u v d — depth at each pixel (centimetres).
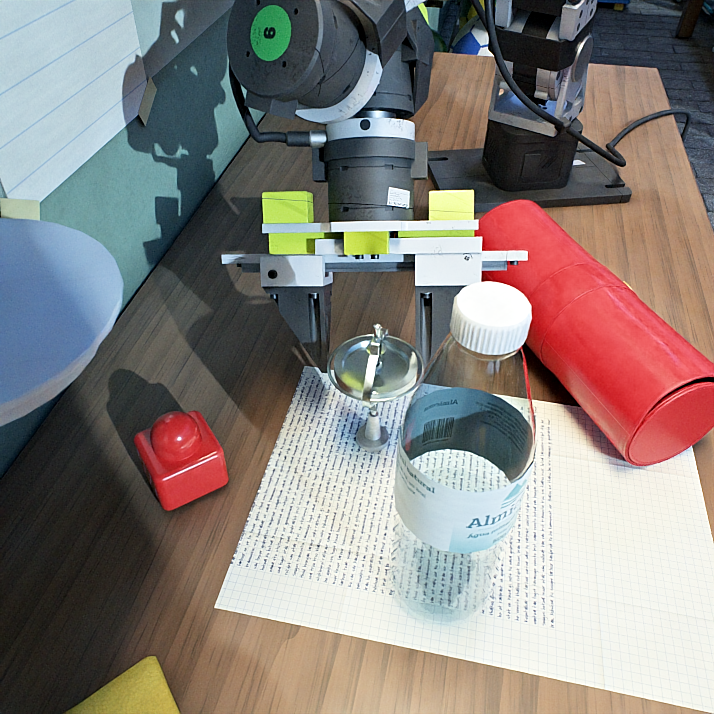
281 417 50.0
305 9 32.7
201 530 42.8
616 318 46.0
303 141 42.6
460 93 95.4
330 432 48.9
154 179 62.4
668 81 310.2
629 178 77.5
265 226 43.4
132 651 37.2
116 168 55.6
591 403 46.1
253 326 57.6
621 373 43.9
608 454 47.6
